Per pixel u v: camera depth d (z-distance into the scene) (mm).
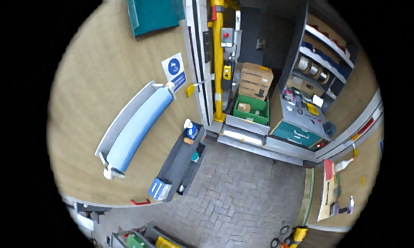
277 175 1266
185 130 595
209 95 805
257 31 1007
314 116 756
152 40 179
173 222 901
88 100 79
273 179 1240
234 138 1171
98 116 118
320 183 534
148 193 352
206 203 1112
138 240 313
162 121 383
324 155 672
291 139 939
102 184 120
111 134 164
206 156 1523
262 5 590
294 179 1170
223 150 1571
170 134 464
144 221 809
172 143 501
